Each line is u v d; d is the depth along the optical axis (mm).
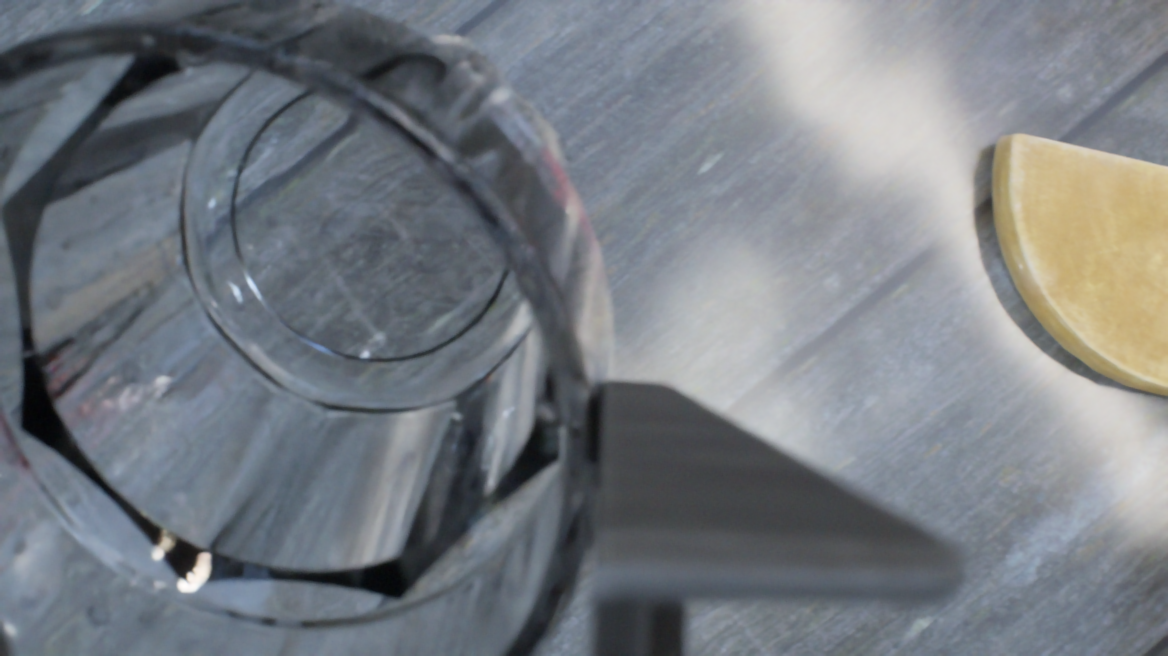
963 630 511
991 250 517
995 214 510
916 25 521
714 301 516
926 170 518
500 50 520
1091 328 489
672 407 148
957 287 516
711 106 519
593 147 519
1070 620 511
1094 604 511
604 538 81
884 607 512
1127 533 513
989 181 518
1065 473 514
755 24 521
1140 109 519
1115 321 489
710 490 97
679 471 105
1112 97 519
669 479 101
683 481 100
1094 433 514
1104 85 520
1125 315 489
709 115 519
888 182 518
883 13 521
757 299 516
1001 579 512
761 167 518
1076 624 511
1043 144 491
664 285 517
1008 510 513
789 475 106
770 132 519
